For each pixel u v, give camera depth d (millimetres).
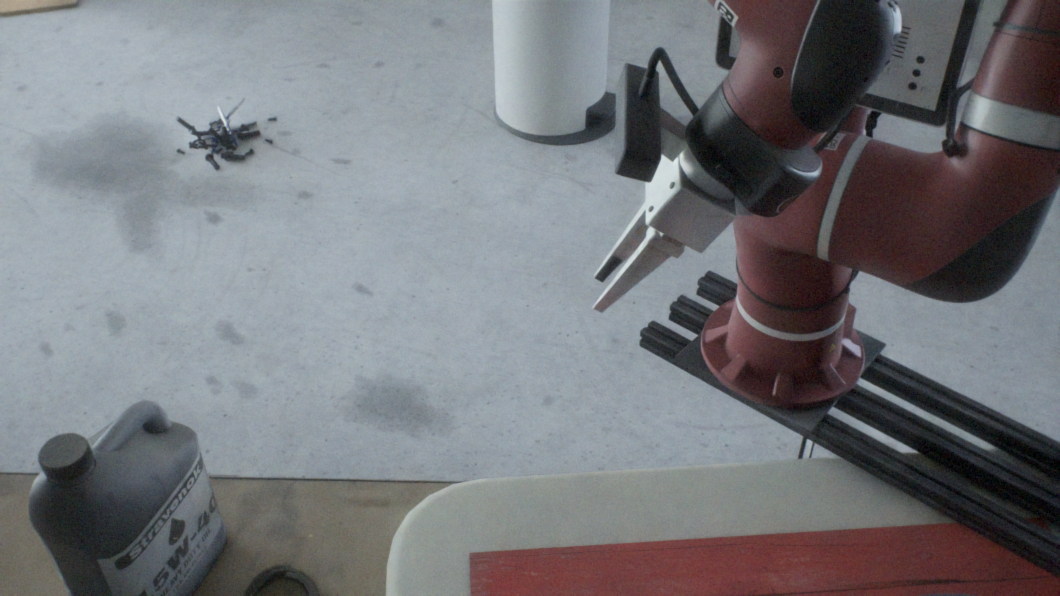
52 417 2516
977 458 1313
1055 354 2642
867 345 1451
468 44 3812
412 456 2420
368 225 3046
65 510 1105
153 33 3891
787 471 1345
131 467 1146
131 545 1153
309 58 3748
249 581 1314
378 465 2401
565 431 2471
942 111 1107
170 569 1234
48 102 3547
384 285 2854
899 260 1093
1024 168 1029
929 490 1282
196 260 2937
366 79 3639
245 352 2671
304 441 2455
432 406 2532
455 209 3098
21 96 3577
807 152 870
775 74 811
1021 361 2625
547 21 3092
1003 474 1294
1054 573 1221
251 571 1325
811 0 785
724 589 1214
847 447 1336
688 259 2923
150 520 1174
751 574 1228
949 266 1071
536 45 3147
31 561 1338
